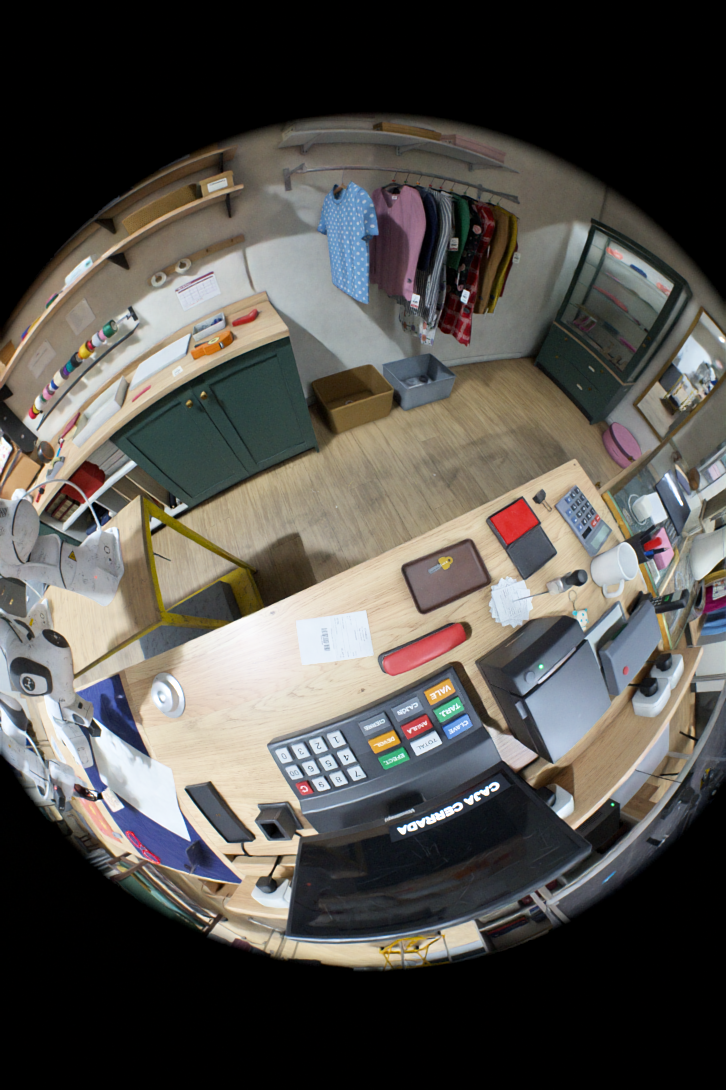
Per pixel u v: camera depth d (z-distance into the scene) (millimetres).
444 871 103
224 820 273
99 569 402
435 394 1734
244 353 812
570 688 264
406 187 332
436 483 1571
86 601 444
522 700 270
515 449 1675
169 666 396
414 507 1517
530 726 268
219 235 461
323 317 1197
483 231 528
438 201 386
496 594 423
